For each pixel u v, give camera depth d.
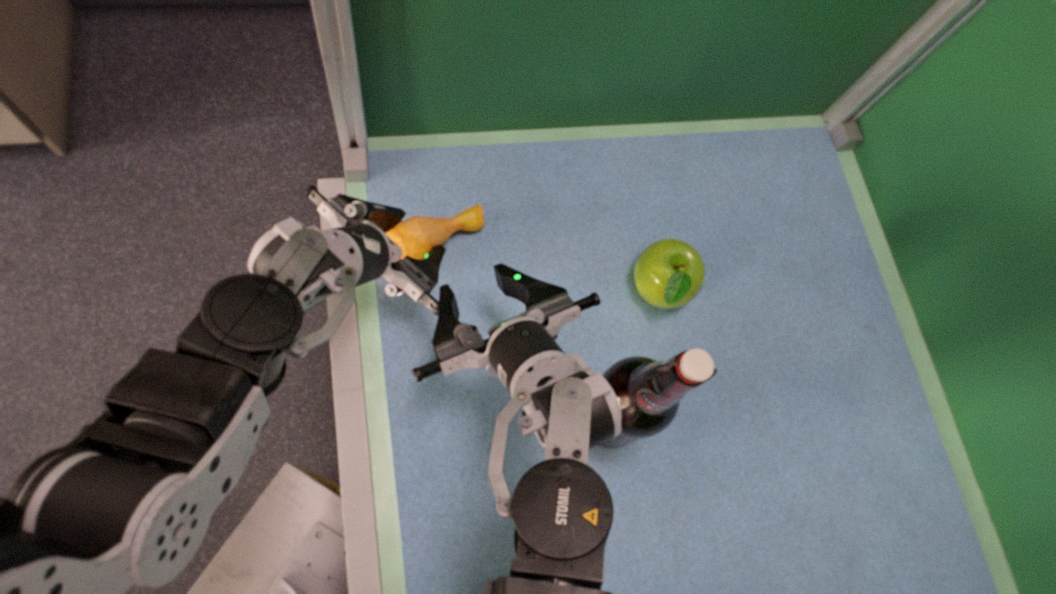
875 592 0.662
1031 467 0.663
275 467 1.263
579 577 0.364
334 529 0.816
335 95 0.615
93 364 1.268
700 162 0.809
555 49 0.650
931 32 0.690
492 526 0.619
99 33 1.516
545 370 0.486
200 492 0.357
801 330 0.752
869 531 0.683
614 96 0.748
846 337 0.759
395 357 0.658
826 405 0.725
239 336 0.401
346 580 0.790
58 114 1.389
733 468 0.681
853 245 0.807
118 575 0.311
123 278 1.335
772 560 0.655
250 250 1.402
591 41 0.648
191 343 0.388
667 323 0.725
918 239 0.773
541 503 0.386
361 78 0.642
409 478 0.620
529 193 0.751
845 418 0.723
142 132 1.451
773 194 0.812
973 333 0.713
